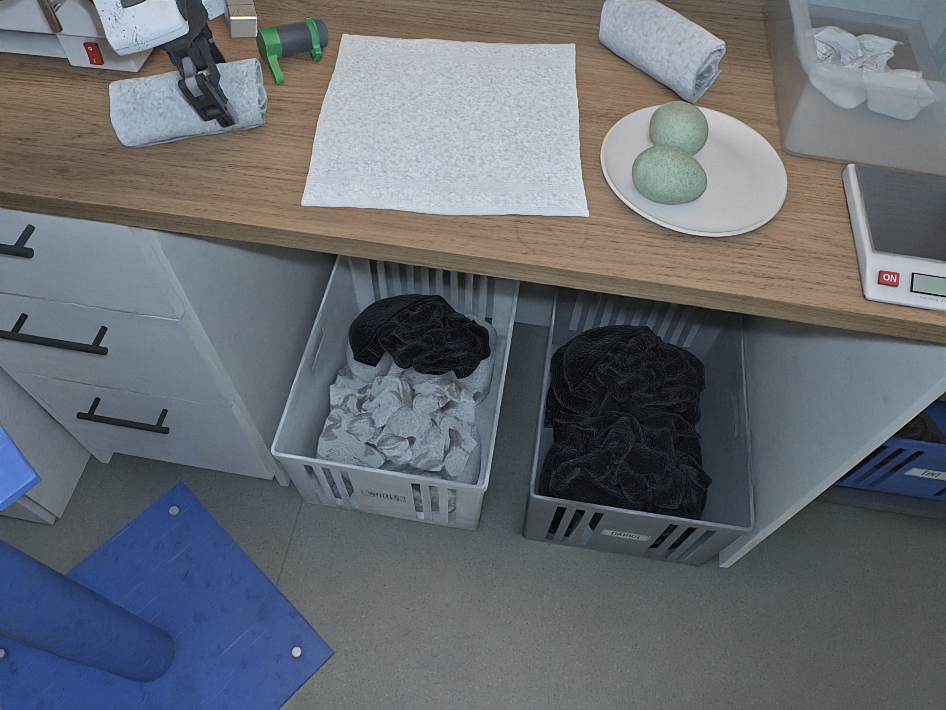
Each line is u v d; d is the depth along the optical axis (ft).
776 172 2.463
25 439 4.250
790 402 3.922
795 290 2.237
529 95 2.707
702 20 3.058
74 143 2.513
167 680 4.162
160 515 4.721
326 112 2.617
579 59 2.866
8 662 4.174
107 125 2.570
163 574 4.507
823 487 3.431
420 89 2.710
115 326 3.202
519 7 3.062
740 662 4.358
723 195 2.421
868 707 4.224
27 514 4.507
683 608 4.533
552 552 4.713
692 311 5.003
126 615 3.671
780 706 4.221
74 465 4.802
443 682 4.252
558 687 4.255
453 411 4.783
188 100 2.157
